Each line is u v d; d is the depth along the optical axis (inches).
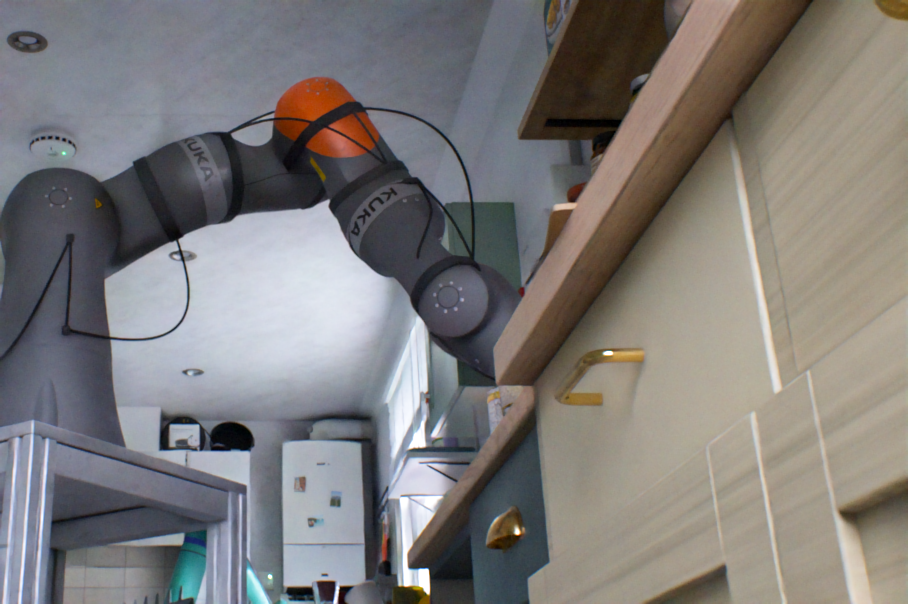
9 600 54.01
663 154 27.73
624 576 30.18
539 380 41.64
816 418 20.32
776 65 23.54
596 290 35.15
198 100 143.54
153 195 72.35
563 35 79.51
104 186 74.51
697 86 25.08
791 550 21.17
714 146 26.56
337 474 248.05
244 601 65.77
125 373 235.05
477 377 121.83
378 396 245.63
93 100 143.32
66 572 250.67
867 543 19.26
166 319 208.85
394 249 68.60
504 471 53.89
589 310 35.83
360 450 250.24
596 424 35.06
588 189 32.07
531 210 104.51
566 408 38.23
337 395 249.15
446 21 129.39
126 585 250.04
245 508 67.84
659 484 27.74
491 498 56.56
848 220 20.74
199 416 261.88
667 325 29.37
